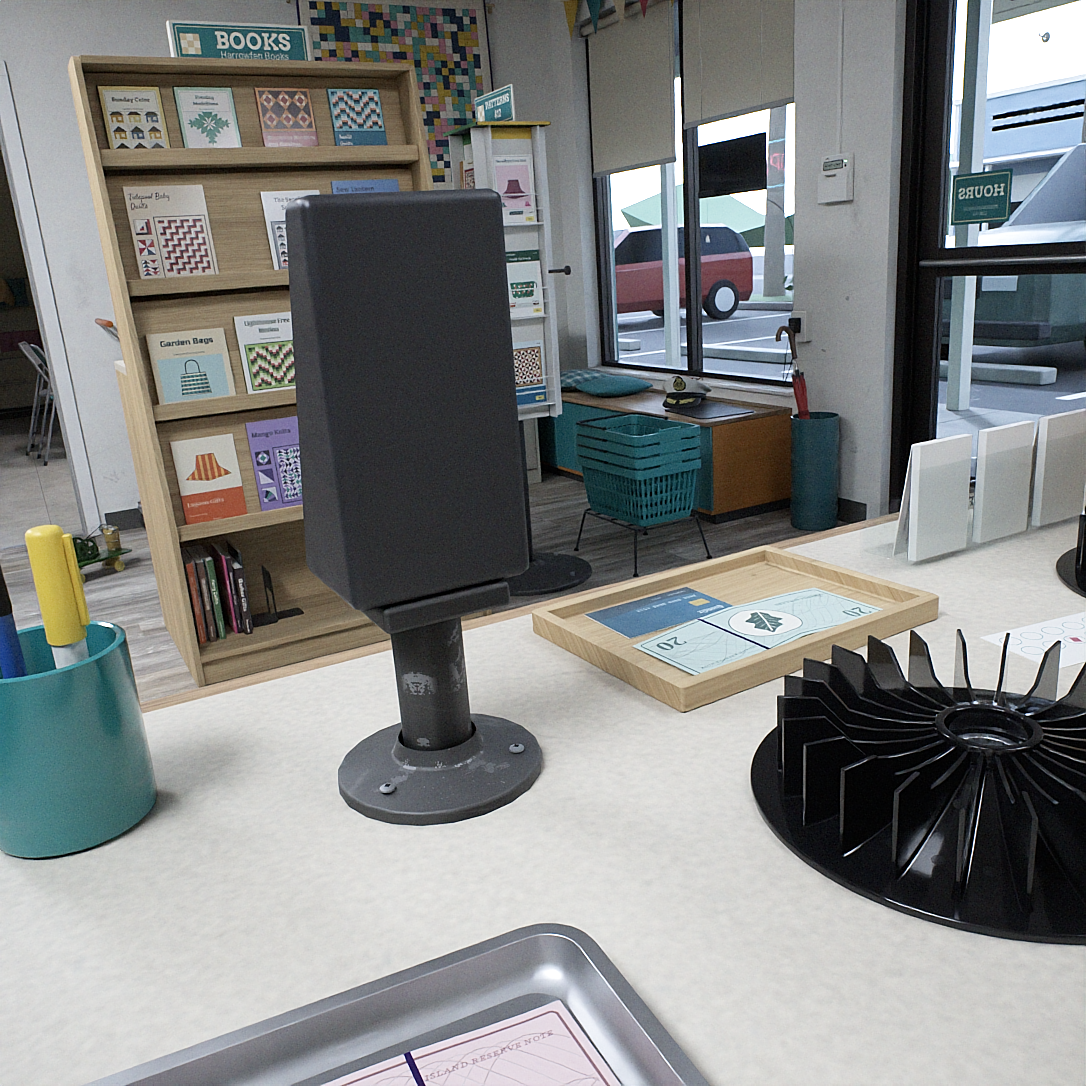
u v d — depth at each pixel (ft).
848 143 12.084
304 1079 0.977
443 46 16.495
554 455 17.309
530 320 11.038
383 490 1.299
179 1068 0.948
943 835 1.253
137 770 1.461
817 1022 1.010
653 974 1.093
